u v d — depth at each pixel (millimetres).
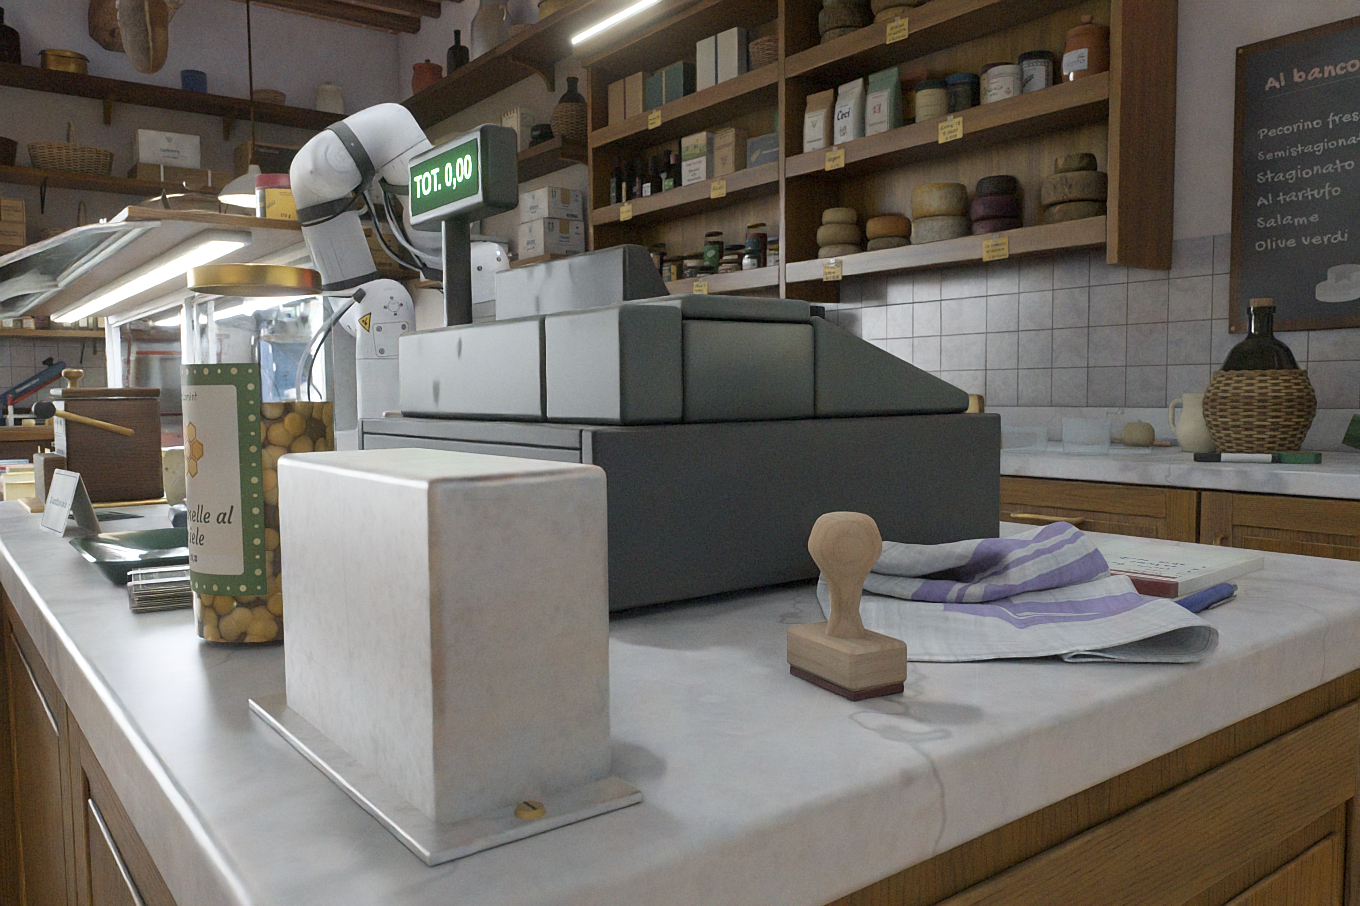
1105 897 461
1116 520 1967
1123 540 841
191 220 1396
